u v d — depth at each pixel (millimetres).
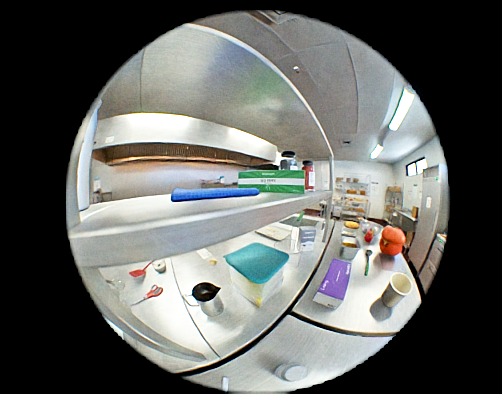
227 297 333
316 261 556
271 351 101
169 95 125
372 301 143
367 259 422
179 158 2011
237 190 184
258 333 176
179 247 61
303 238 672
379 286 188
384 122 701
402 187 1546
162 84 78
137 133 659
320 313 218
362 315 114
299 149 638
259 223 120
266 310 277
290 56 383
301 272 483
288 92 178
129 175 1243
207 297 278
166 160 1899
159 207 86
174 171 2102
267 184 318
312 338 122
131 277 213
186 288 328
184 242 64
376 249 474
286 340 138
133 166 1286
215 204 111
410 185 1022
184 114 232
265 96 203
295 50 280
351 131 1610
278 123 351
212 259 583
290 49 280
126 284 151
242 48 52
